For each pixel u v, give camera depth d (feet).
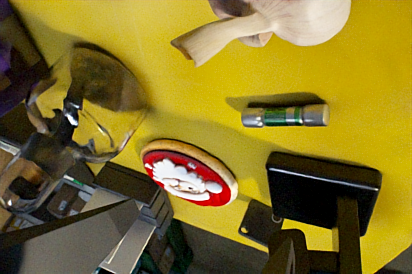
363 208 0.745
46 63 0.899
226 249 9.448
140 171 1.218
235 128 0.790
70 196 8.469
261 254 8.633
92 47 0.764
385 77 0.521
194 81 0.718
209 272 12.536
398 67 0.498
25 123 1.108
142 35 0.669
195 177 0.959
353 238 0.653
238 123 0.770
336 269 0.669
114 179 1.207
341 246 0.648
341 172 0.714
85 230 0.456
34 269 0.409
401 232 0.851
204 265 11.964
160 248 8.578
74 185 8.588
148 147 0.987
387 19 0.448
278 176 0.782
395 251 0.941
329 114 0.619
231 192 0.994
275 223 1.000
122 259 1.229
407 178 0.682
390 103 0.556
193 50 0.345
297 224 1.051
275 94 0.652
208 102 0.754
